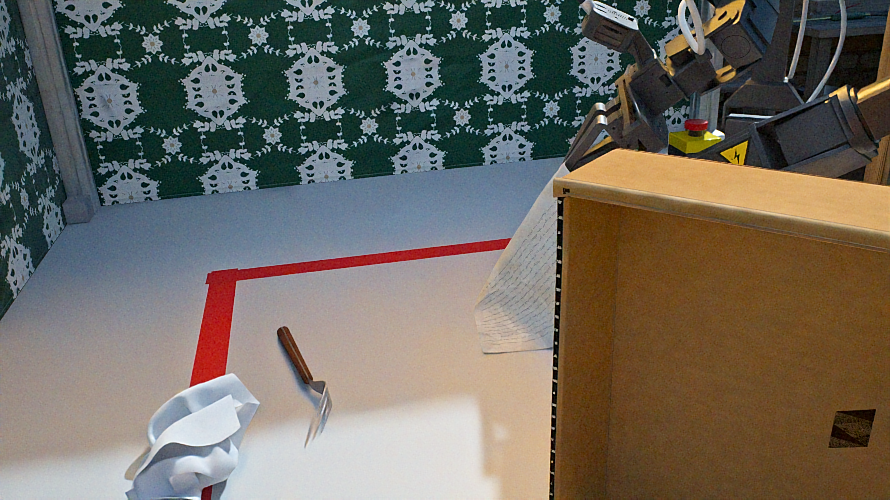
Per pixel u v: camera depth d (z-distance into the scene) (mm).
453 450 673
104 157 1285
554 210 812
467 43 1333
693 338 305
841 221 217
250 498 628
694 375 311
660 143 700
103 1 1190
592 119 782
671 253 297
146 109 1268
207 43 1247
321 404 711
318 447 685
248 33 1253
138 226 1217
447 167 1417
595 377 322
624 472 351
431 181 1356
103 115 1258
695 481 329
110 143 1278
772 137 537
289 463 667
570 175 265
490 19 1324
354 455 673
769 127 517
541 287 848
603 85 1414
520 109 1400
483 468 650
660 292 306
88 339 886
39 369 829
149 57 1237
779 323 282
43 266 1087
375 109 1346
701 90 746
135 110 1265
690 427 321
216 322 910
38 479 660
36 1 1136
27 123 1118
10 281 987
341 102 1329
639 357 323
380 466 658
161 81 1256
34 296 998
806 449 294
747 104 1005
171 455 630
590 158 788
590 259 291
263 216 1233
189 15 1224
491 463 655
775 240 271
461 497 618
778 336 284
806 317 275
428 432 698
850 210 225
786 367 286
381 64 1317
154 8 1209
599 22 699
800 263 269
